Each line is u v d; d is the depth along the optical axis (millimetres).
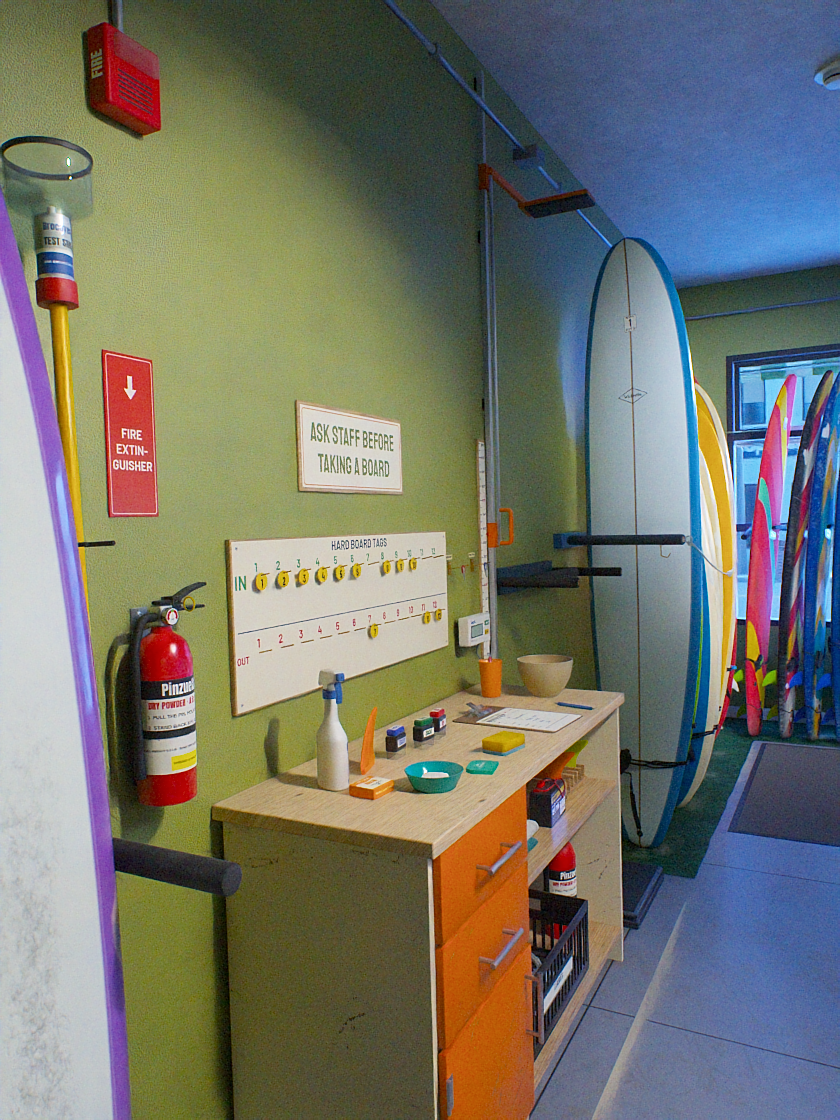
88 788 979
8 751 879
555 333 3761
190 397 1681
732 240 5053
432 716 2194
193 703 1532
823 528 5267
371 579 2280
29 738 905
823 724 5759
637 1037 2348
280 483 1944
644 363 3713
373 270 2330
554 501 3731
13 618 905
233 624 1772
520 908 1870
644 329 3710
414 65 2559
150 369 1580
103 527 1484
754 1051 2272
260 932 1697
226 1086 1762
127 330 1536
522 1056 1868
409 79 2529
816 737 5294
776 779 4588
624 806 3754
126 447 1526
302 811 1667
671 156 3854
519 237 3360
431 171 2658
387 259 2401
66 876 930
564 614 3848
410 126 2533
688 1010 2470
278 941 1676
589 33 2862
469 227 2920
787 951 2787
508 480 3233
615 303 3804
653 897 3184
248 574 1816
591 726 2378
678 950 2814
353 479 2213
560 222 3838
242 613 1797
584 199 3127
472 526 2924
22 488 937
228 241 1787
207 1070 1711
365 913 1575
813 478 5219
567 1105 2083
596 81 3176
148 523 1578
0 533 902
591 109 3391
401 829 1553
